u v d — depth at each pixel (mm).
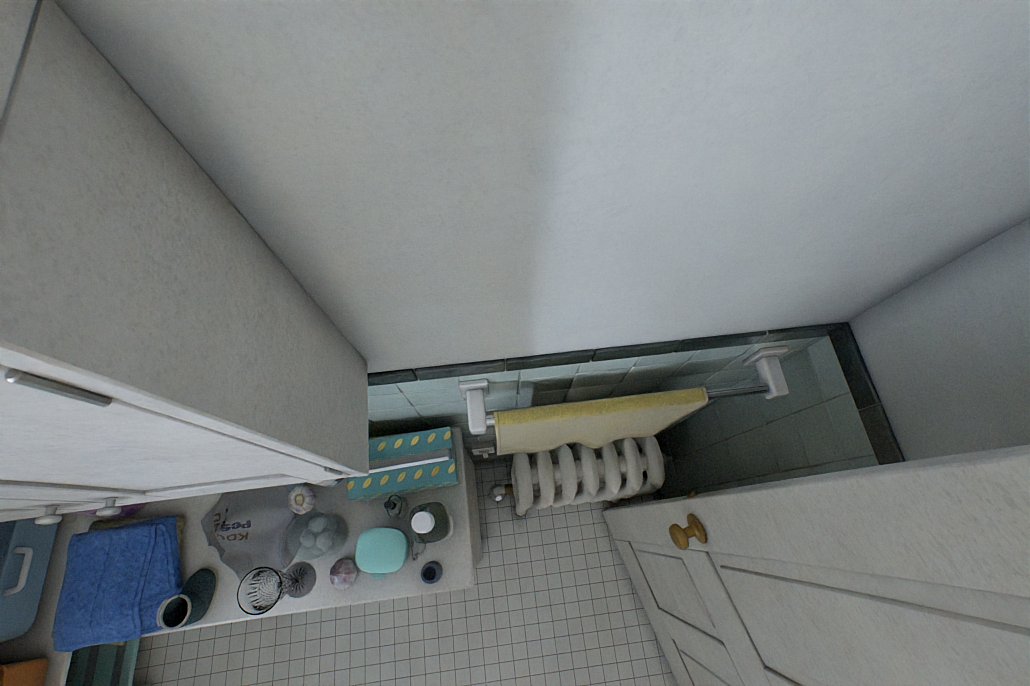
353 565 1000
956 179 464
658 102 329
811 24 289
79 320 220
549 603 1750
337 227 414
